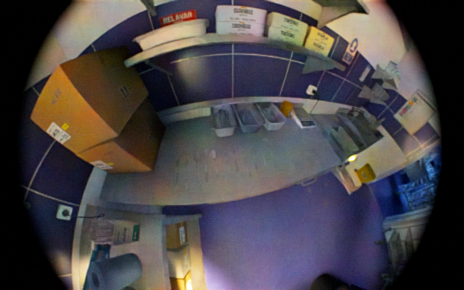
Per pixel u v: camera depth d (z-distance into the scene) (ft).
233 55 1.543
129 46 0.871
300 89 2.309
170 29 0.639
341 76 1.790
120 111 0.859
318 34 0.744
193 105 2.374
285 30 0.804
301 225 2.994
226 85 2.091
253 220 3.365
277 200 3.766
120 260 0.468
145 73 1.399
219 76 1.884
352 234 2.057
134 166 1.351
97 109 0.527
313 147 1.848
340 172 2.536
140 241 0.873
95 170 1.252
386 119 1.869
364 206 2.611
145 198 1.292
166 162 1.718
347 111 2.956
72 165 0.705
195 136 2.084
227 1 0.715
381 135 2.160
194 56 1.438
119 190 1.308
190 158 1.768
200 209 3.657
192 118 2.467
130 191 1.329
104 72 0.520
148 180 1.488
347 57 1.242
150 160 1.549
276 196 3.874
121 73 0.780
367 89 1.937
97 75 0.444
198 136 2.081
